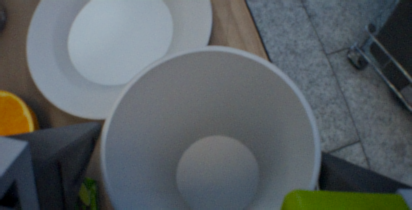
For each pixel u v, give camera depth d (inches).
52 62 9.56
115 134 5.31
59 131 4.39
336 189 4.30
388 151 41.50
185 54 5.35
